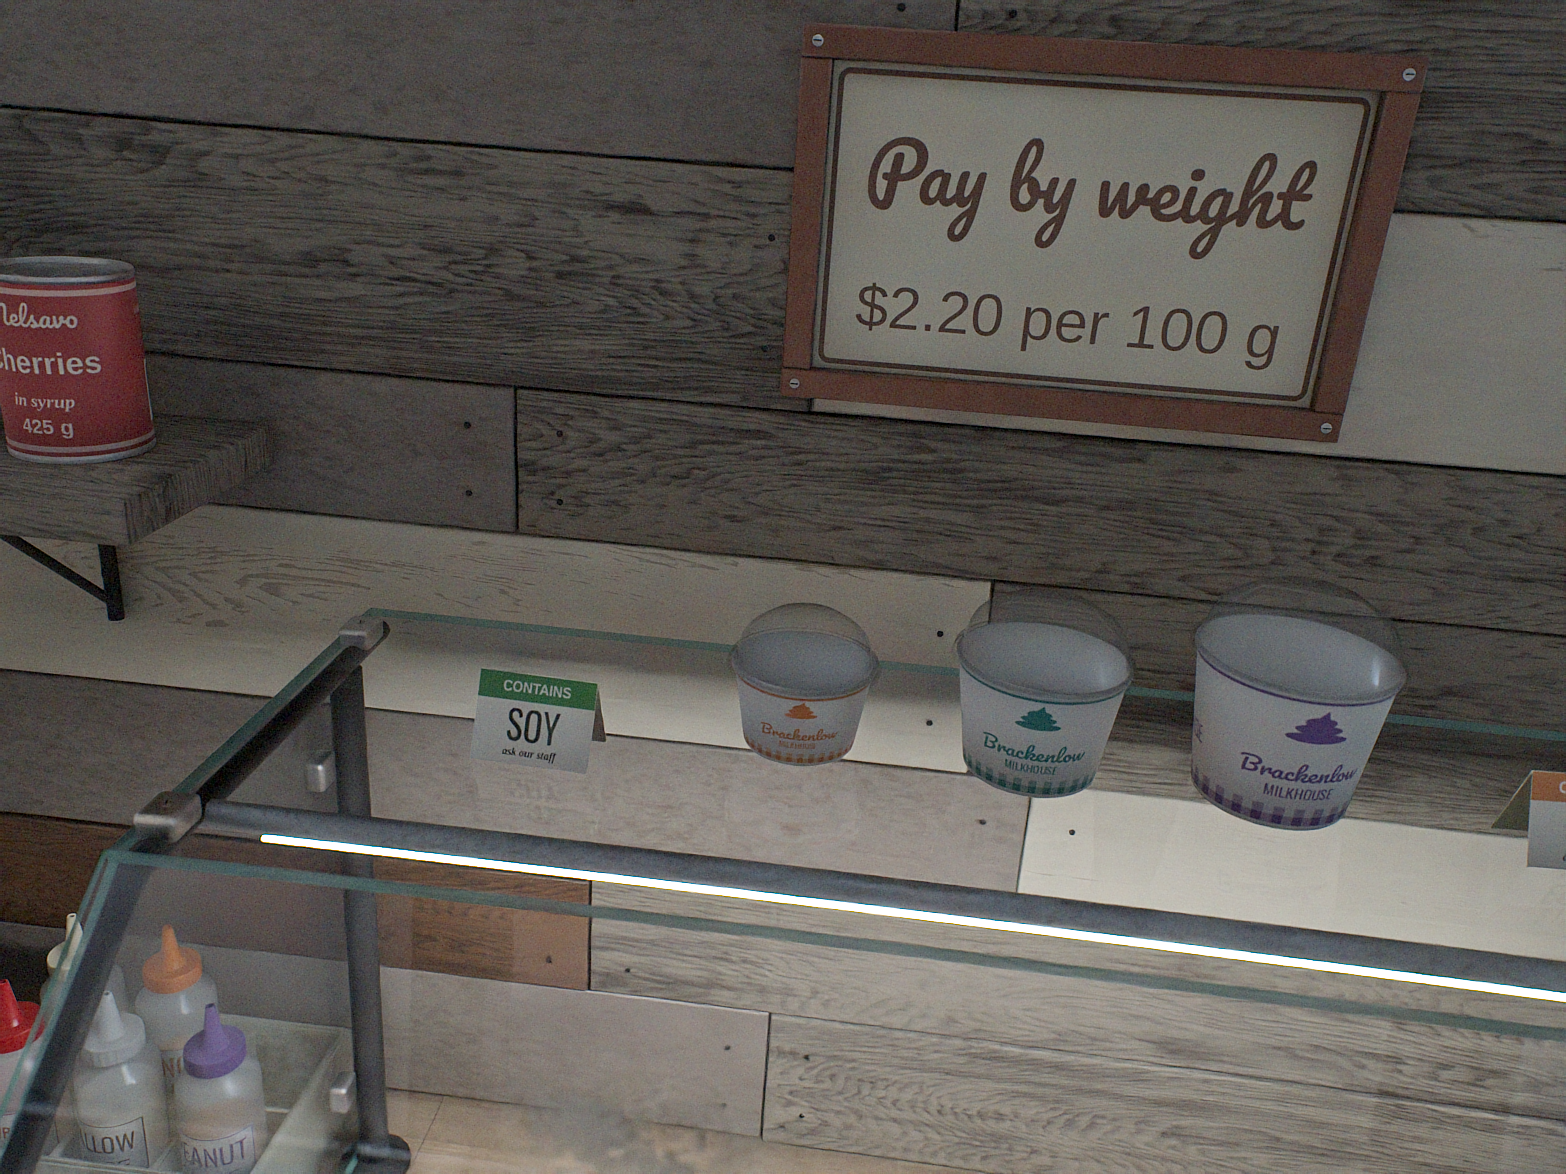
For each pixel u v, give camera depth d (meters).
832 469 0.937
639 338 0.915
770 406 0.922
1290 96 0.810
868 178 0.855
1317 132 0.815
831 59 0.822
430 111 0.876
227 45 0.876
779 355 0.908
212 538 1.014
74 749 1.101
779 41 0.836
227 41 0.875
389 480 0.979
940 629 0.973
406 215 0.903
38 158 0.918
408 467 0.974
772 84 0.845
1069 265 0.860
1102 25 0.811
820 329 0.894
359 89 0.877
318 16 0.863
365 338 0.938
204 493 0.881
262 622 1.036
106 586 1.019
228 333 0.949
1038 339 0.880
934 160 0.846
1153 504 0.919
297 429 0.973
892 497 0.939
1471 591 0.916
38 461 0.844
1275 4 0.796
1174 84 0.814
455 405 0.952
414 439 0.965
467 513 0.982
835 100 0.840
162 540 1.020
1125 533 0.929
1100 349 0.878
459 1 0.849
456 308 0.922
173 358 0.964
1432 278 0.846
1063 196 0.845
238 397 0.969
